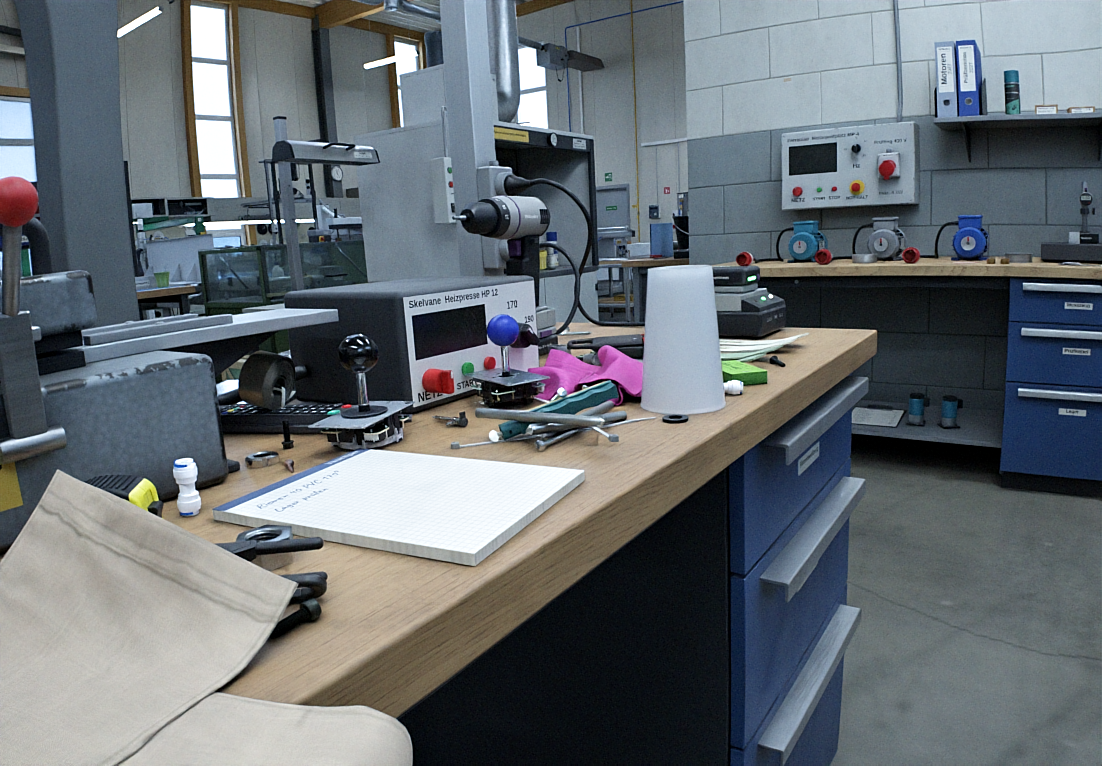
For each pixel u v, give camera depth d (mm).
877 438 3521
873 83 3338
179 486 500
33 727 257
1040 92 2942
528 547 424
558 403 662
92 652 304
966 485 2834
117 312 1414
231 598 329
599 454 594
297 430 711
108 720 262
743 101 3693
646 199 16492
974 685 1588
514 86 4221
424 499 489
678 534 849
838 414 985
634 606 903
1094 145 2863
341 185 16798
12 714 264
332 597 376
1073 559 2126
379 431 629
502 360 786
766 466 854
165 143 13586
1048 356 2571
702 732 882
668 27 15462
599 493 505
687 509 836
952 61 2876
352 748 251
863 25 3306
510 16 4149
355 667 315
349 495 506
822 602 1118
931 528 2464
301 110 16108
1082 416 2535
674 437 631
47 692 278
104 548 323
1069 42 2833
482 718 1100
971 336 3314
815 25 3427
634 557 890
